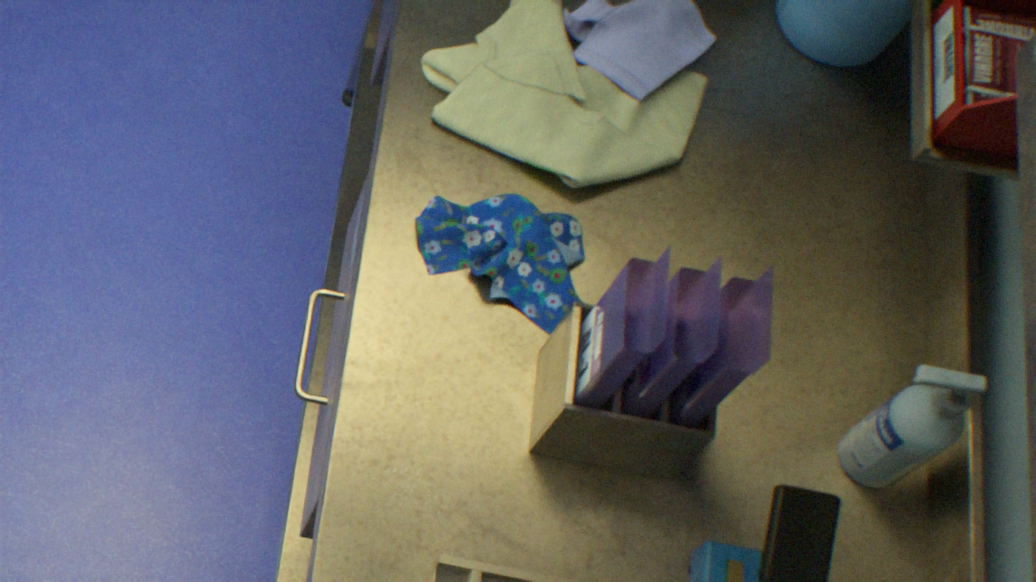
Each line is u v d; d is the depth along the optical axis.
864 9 1.738
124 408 2.620
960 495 1.561
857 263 1.732
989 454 1.641
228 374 2.650
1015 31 1.434
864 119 1.805
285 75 2.886
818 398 1.667
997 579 1.578
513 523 1.601
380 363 1.666
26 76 2.867
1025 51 1.174
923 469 1.639
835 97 1.815
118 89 2.862
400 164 1.762
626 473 1.627
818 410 1.661
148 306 2.694
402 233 1.728
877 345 1.693
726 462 1.635
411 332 1.681
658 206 1.752
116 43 2.901
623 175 1.749
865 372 1.680
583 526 1.603
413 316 1.689
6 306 2.686
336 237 2.505
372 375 1.660
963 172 1.689
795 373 1.677
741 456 1.638
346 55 2.907
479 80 1.767
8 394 2.623
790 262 1.729
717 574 1.537
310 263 2.737
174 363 2.654
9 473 2.569
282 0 2.950
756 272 1.723
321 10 2.944
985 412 1.665
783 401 1.664
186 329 2.680
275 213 2.773
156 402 2.626
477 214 1.724
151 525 2.542
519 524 1.601
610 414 1.520
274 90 2.872
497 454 1.630
